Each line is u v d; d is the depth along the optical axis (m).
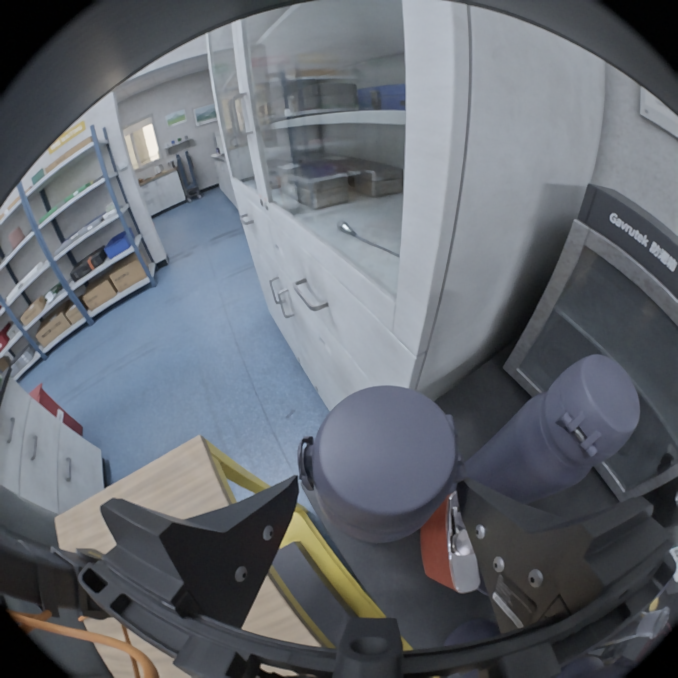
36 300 1.355
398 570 0.234
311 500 0.299
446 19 0.064
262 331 1.643
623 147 0.187
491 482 0.176
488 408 0.366
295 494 0.108
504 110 0.130
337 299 0.479
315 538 0.761
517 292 0.387
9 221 0.768
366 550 0.254
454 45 0.079
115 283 1.917
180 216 3.751
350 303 0.434
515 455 0.145
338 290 0.455
